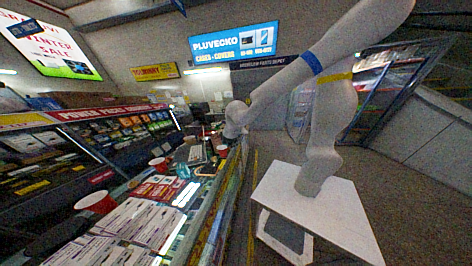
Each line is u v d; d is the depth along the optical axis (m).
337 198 0.444
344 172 1.490
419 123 1.442
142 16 2.672
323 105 0.267
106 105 1.279
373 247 0.301
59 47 2.894
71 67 3.089
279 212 0.403
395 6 0.149
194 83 3.502
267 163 1.776
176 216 0.367
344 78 0.245
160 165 0.605
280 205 0.428
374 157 1.783
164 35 2.882
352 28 0.167
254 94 0.262
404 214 0.959
